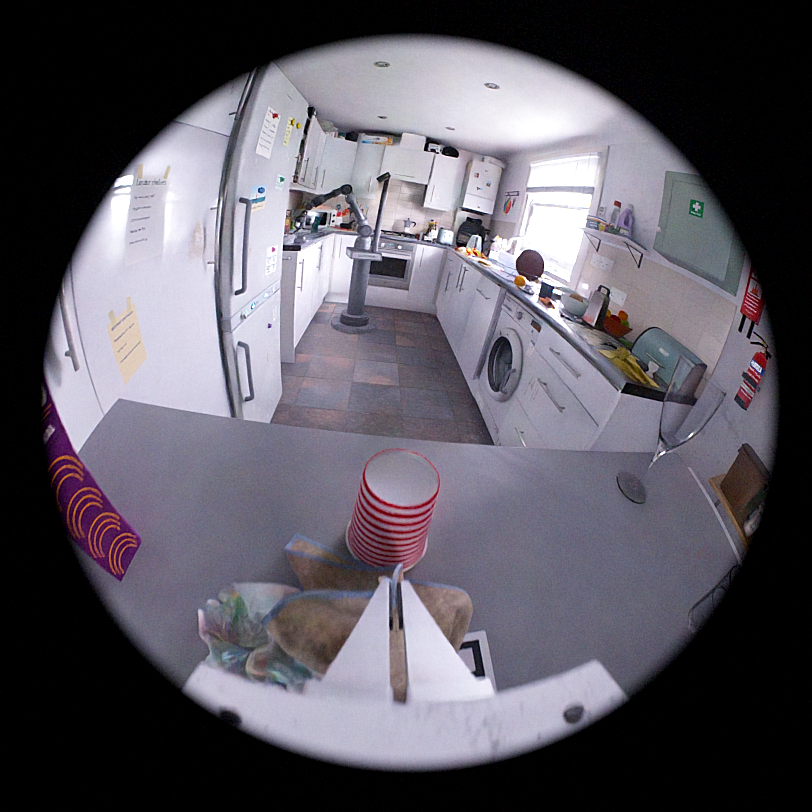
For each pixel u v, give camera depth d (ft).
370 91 4.426
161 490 0.785
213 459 0.981
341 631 0.523
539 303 4.530
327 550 0.799
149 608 0.432
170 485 0.818
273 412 5.266
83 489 0.355
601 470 1.346
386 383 7.248
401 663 0.503
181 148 1.054
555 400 3.858
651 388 2.592
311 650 0.423
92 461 0.707
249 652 0.452
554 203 6.713
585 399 3.222
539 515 1.064
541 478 1.241
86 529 0.341
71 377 0.782
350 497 1.005
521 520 1.035
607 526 1.036
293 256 5.709
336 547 0.835
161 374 1.882
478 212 11.221
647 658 0.471
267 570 0.709
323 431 1.249
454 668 0.243
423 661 0.259
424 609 0.378
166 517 0.713
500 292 5.937
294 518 0.883
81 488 0.348
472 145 8.522
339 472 1.087
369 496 0.671
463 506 1.058
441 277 11.260
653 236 3.402
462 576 0.821
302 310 7.328
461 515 1.023
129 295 1.247
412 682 0.220
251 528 0.807
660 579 0.775
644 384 2.623
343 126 7.732
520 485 1.188
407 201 10.902
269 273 3.852
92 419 1.014
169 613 0.460
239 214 2.359
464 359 7.887
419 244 10.461
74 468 0.327
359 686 0.202
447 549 0.898
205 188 1.707
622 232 3.887
